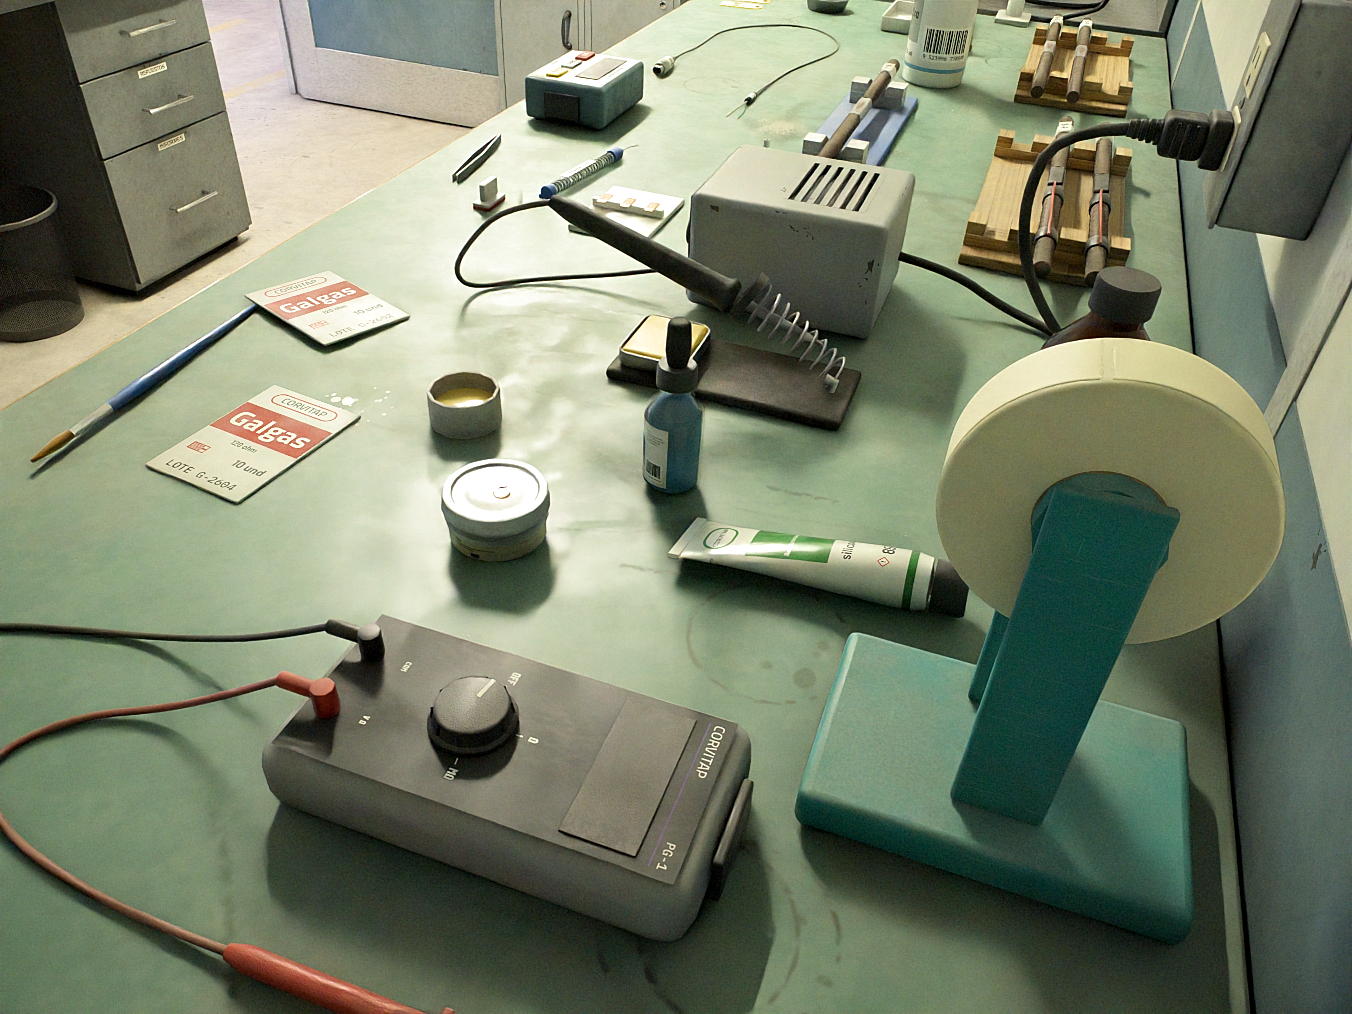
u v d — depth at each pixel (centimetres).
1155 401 29.4
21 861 38.4
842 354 72.0
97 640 47.3
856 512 57.8
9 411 61.4
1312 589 41.7
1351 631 37.2
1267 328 58.3
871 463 61.6
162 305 256.6
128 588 50.0
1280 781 39.9
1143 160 108.0
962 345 73.9
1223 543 31.3
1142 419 29.9
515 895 38.3
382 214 87.0
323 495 56.5
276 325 71.1
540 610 50.3
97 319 249.4
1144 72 136.2
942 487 33.6
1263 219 55.3
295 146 348.8
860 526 56.8
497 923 37.4
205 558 52.0
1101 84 119.8
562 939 37.0
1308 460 46.2
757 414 65.3
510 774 38.2
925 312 77.7
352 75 374.9
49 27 217.7
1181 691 48.2
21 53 224.3
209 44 255.6
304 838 39.7
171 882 38.0
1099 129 58.3
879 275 69.6
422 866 39.0
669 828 36.7
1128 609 32.1
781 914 38.2
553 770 38.4
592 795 37.6
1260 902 38.8
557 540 54.5
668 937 36.0
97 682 45.3
